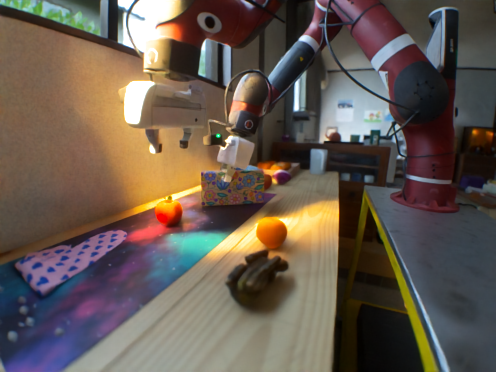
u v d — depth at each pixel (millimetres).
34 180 343
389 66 424
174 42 292
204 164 867
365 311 754
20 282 231
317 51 602
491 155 3254
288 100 2033
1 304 190
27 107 317
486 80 3082
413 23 2207
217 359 166
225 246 368
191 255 333
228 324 205
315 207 580
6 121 291
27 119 320
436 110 396
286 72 639
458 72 3295
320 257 331
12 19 265
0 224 295
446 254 308
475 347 145
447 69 475
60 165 385
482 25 1886
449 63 470
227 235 407
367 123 4307
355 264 904
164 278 273
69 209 410
